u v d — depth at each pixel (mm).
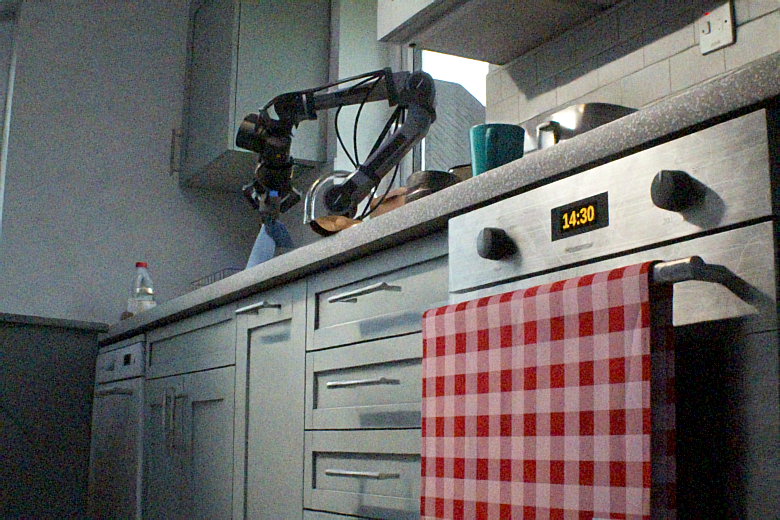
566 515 1102
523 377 1197
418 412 1628
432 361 1386
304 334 2050
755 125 995
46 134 3708
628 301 1046
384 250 1778
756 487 953
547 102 2414
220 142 3456
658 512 1019
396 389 1715
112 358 3430
